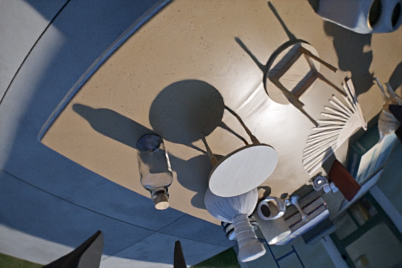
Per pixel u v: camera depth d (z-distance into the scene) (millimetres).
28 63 721
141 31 188
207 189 364
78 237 1732
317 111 356
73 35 733
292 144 397
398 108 291
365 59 308
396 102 307
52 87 837
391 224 1994
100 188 1375
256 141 256
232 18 206
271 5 206
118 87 219
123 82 217
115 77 210
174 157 317
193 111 273
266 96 294
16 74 726
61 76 823
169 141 294
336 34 255
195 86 250
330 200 804
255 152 245
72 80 856
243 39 227
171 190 370
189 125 286
